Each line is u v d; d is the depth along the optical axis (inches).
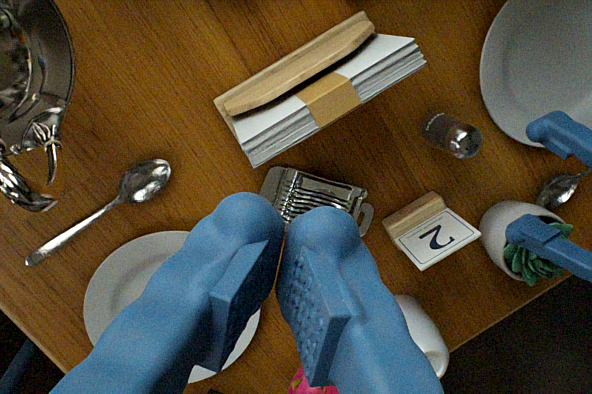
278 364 26.48
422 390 4.56
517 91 23.99
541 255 20.16
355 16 21.64
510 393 68.34
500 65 23.16
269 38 21.71
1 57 15.19
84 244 22.96
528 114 24.26
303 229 5.86
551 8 23.09
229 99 21.74
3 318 53.77
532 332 65.96
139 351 4.37
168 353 4.43
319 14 21.77
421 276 26.37
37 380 56.45
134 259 22.91
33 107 17.00
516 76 23.76
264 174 23.41
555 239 20.01
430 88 23.53
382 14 22.21
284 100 19.51
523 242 20.65
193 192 23.10
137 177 22.37
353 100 17.71
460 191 25.32
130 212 22.89
